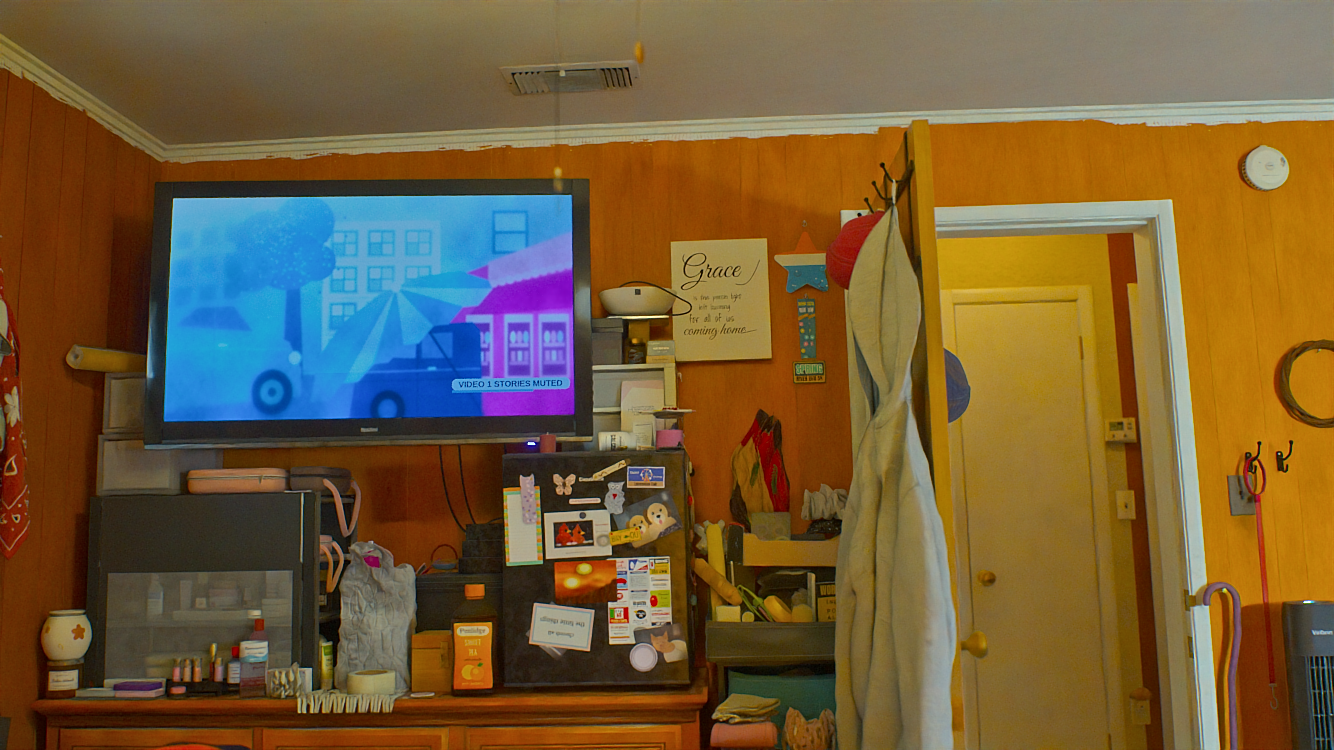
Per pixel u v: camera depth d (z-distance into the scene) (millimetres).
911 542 2015
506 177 3212
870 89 2983
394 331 2742
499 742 2457
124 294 3041
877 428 2206
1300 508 2969
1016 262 4394
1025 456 4285
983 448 4297
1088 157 3137
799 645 2606
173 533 2743
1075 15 2549
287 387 2702
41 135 2667
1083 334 4334
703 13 2503
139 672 2718
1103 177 3127
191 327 2706
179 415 2672
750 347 3062
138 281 3119
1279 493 2977
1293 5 2505
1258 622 2932
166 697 2541
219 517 2999
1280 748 2882
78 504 2782
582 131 3208
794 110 3128
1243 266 3071
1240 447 3000
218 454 3136
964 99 3070
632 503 2567
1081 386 4313
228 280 2729
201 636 2954
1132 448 4269
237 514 2998
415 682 2582
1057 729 4133
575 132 3209
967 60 2800
